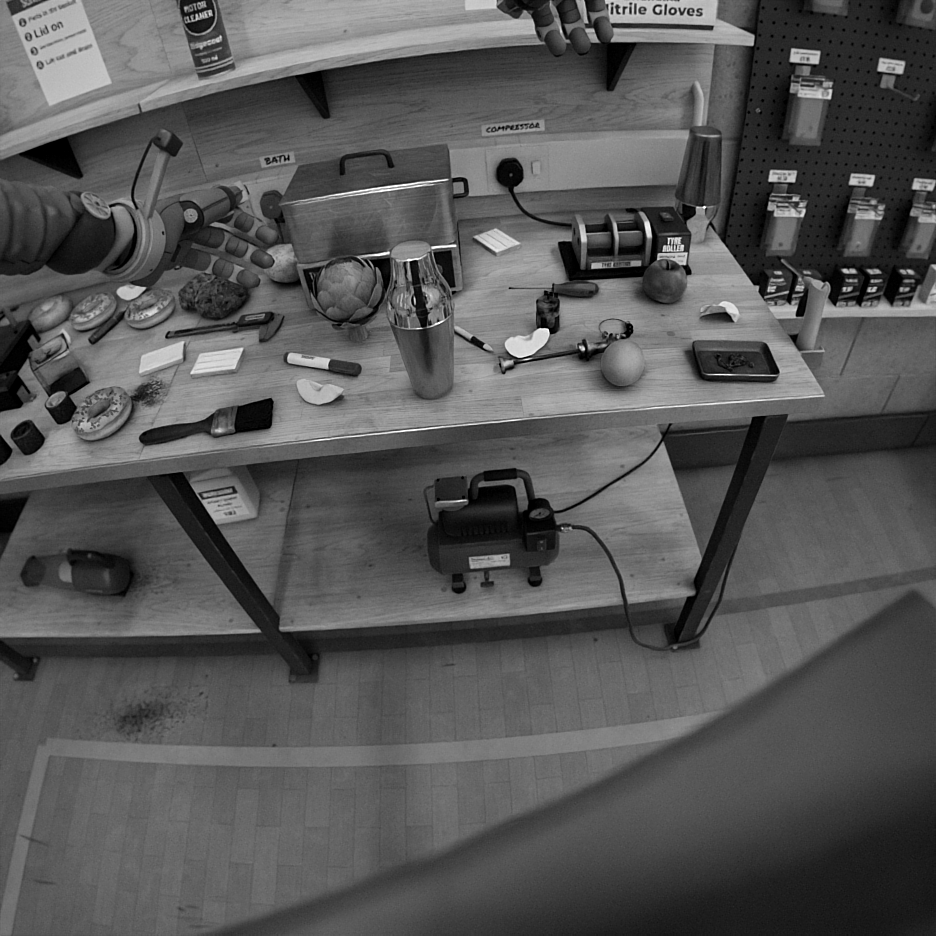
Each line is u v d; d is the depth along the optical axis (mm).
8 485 828
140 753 1362
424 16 871
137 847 1205
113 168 1012
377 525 1470
